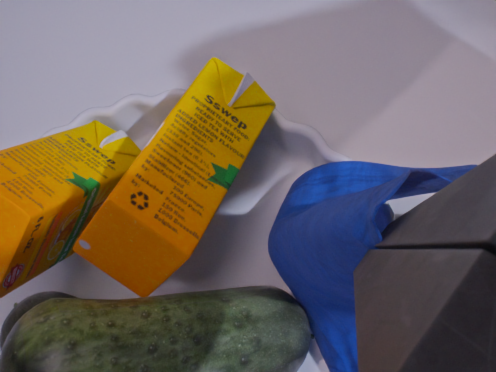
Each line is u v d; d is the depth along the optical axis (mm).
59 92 417
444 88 351
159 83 399
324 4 381
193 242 259
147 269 274
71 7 429
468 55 351
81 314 258
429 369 55
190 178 274
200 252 359
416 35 361
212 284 354
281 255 261
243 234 355
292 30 382
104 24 419
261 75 381
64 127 365
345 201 185
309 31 379
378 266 116
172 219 260
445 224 83
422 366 56
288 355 292
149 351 261
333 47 373
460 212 80
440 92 351
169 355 264
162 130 280
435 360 55
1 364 254
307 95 371
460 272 60
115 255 276
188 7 405
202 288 355
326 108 366
